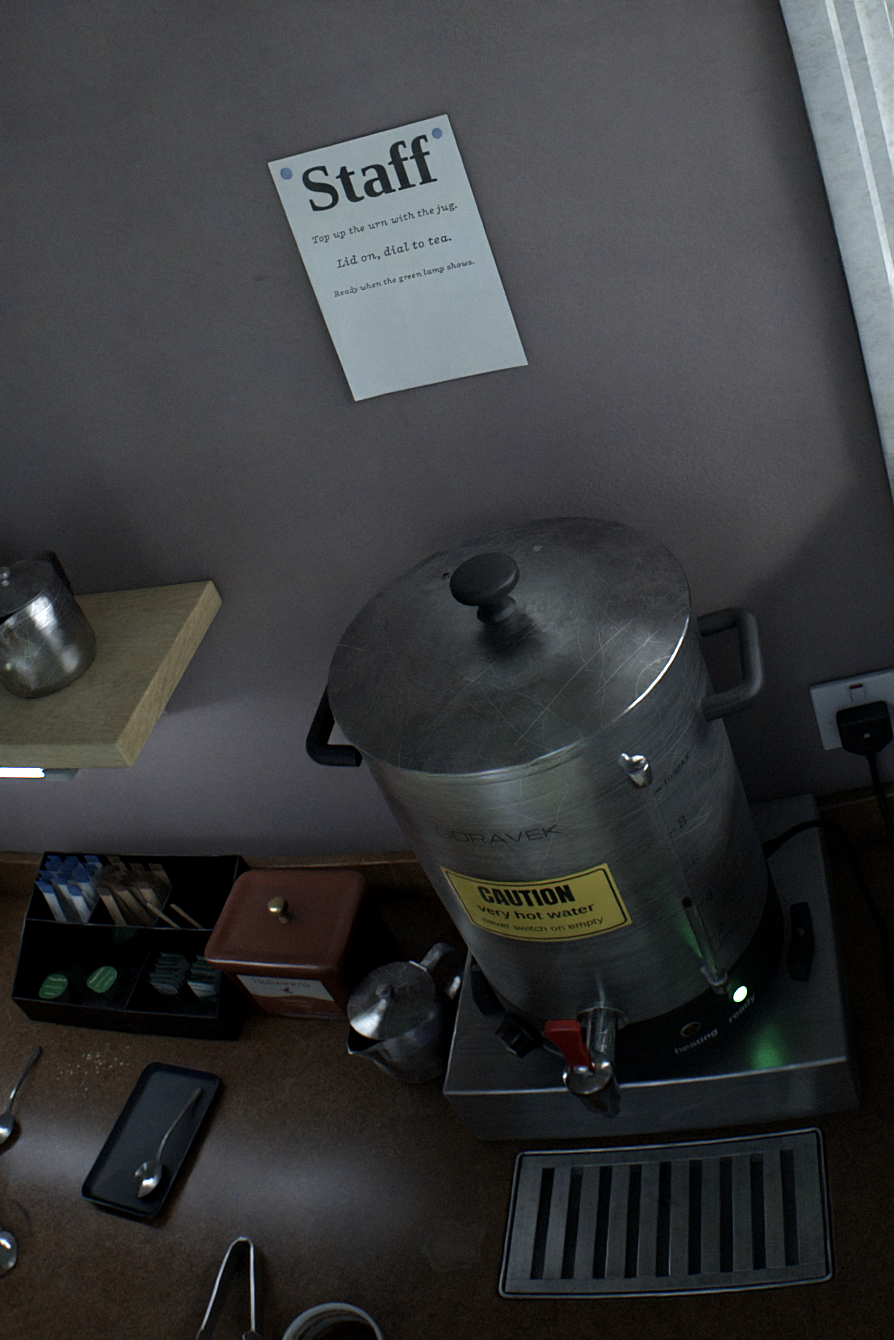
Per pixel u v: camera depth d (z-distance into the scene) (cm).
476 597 65.2
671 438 82.8
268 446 87.0
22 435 89.9
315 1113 73.8
